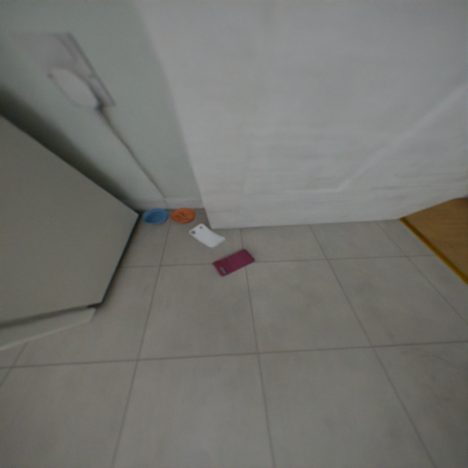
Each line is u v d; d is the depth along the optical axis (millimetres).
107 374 314
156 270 457
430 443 262
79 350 339
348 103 167
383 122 192
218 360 329
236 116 171
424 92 162
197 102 155
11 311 219
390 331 363
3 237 215
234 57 125
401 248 509
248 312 387
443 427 273
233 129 185
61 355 333
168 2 98
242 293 417
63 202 299
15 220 229
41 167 266
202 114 166
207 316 381
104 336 355
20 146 240
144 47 199
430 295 415
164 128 306
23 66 212
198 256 488
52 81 224
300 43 121
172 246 511
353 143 220
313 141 212
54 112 269
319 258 485
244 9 103
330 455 254
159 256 487
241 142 204
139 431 269
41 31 183
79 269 324
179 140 333
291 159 243
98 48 198
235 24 109
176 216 581
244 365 324
